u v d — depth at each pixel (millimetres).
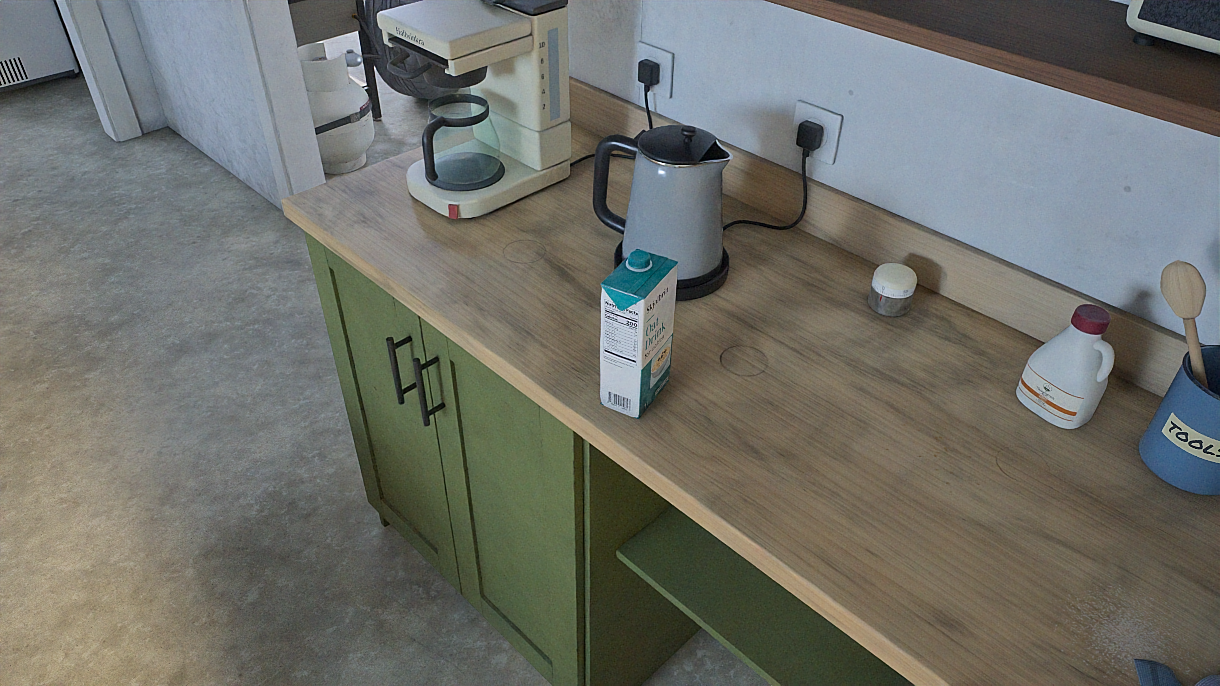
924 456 1082
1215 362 1047
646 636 1703
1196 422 996
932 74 1224
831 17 1016
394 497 1917
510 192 1521
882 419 1132
